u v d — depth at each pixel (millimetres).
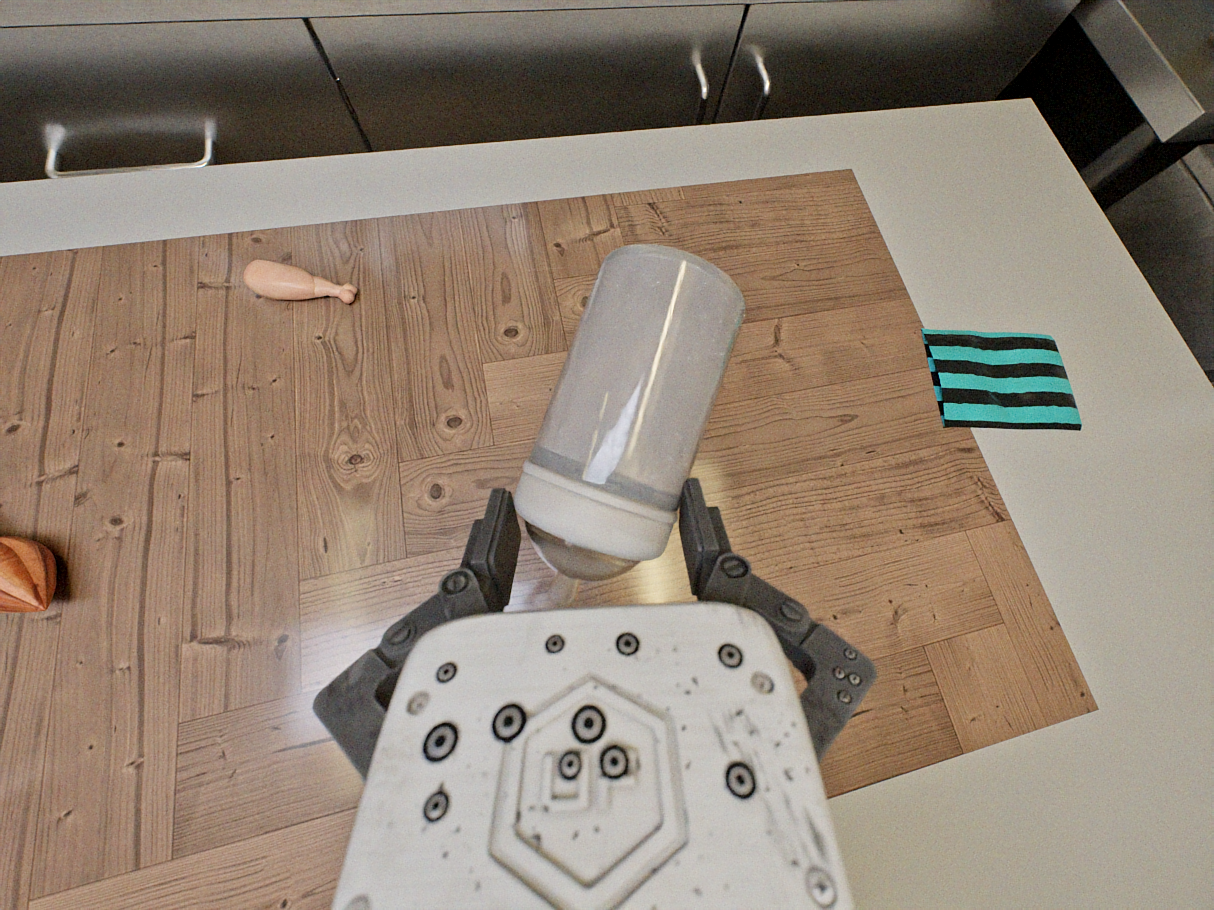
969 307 488
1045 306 498
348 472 377
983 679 374
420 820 86
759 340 451
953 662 376
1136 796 359
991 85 664
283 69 467
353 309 422
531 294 443
